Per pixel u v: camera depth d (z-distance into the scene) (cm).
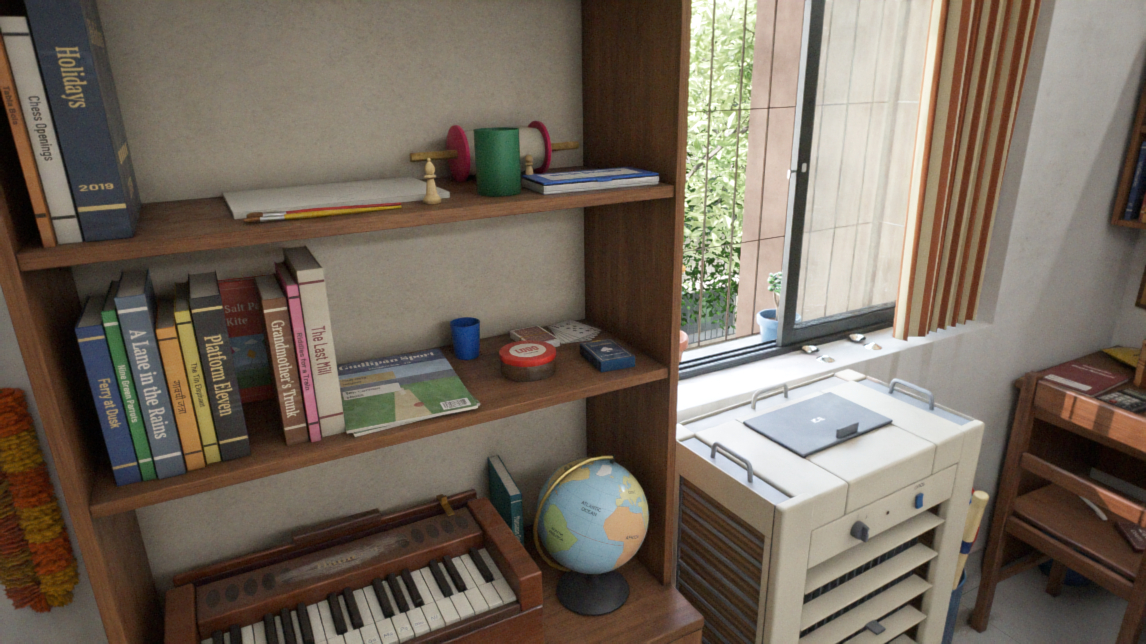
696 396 168.4
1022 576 246.1
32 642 111.2
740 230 816.3
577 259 136.3
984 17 173.0
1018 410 198.2
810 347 193.9
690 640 124.0
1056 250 215.2
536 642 108.9
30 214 81.4
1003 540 210.5
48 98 72.9
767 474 126.4
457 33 113.6
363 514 116.8
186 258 104.8
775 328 214.6
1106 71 200.3
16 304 72.6
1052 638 219.5
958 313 205.6
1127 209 218.4
